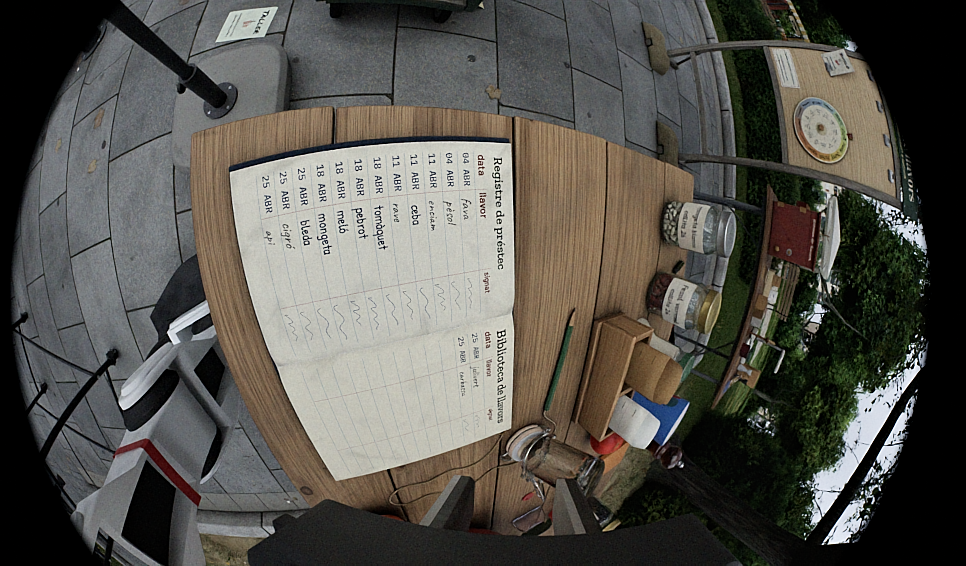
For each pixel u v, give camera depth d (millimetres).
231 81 430
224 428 333
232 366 171
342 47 623
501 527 443
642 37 1065
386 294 204
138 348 549
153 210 495
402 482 285
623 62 1070
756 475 2016
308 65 603
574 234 273
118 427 475
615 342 303
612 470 591
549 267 272
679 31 1186
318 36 569
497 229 225
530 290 270
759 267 822
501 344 263
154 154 431
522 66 891
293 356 187
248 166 138
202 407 317
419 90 790
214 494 821
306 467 225
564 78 978
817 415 6659
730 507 1608
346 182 167
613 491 2307
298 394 194
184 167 458
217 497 832
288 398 198
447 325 237
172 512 126
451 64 793
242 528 827
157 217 512
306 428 205
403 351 225
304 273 173
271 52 456
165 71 315
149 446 133
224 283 154
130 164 375
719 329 2744
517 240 247
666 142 1277
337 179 164
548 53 908
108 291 427
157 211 506
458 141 196
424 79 780
